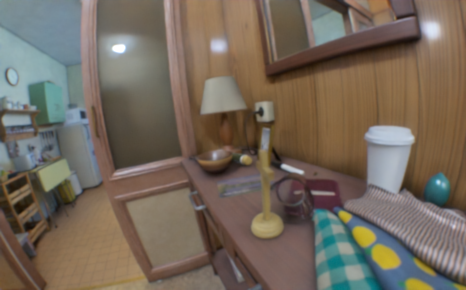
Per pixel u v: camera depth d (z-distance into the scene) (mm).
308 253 202
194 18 812
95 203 2003
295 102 565
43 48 1661
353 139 393
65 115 2228
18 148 1253
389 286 90
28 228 1121
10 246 503
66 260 935
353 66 346
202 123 930
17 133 1192
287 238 240
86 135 2448
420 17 173
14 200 887
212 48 885
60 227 1377
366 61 311
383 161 229
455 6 112
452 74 156
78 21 1508
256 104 726
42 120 1650
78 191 2276
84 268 900
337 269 141
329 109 446
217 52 901
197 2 799
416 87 226
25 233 858
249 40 719
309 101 507
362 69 327
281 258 204
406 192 225
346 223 204
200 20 828
